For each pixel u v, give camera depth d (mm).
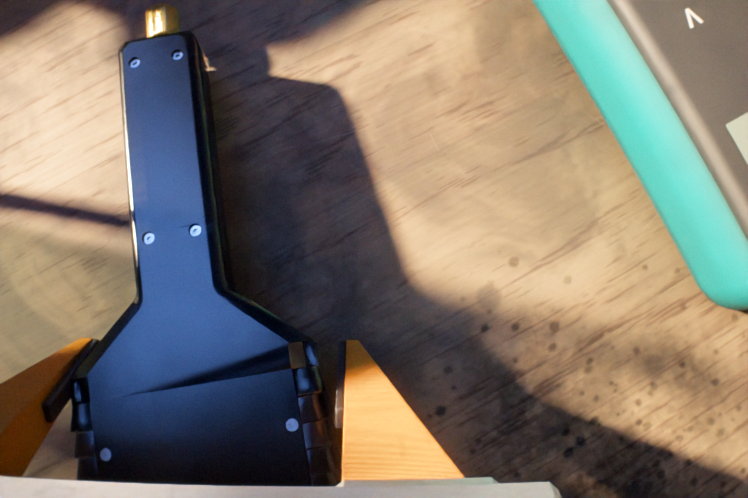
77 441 141
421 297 180
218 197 163
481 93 188
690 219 163
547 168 186
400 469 111
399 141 185
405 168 184
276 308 178
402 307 180
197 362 145
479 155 186
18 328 174
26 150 180
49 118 181
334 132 184
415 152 185
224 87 184
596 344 181
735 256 156
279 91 185
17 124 180
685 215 164
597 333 182
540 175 186
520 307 181
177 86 159
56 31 184
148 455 140
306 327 178
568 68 190
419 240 182
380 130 185
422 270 181
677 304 184
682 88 152
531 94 189
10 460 120
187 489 82
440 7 191
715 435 180
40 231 177
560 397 179
